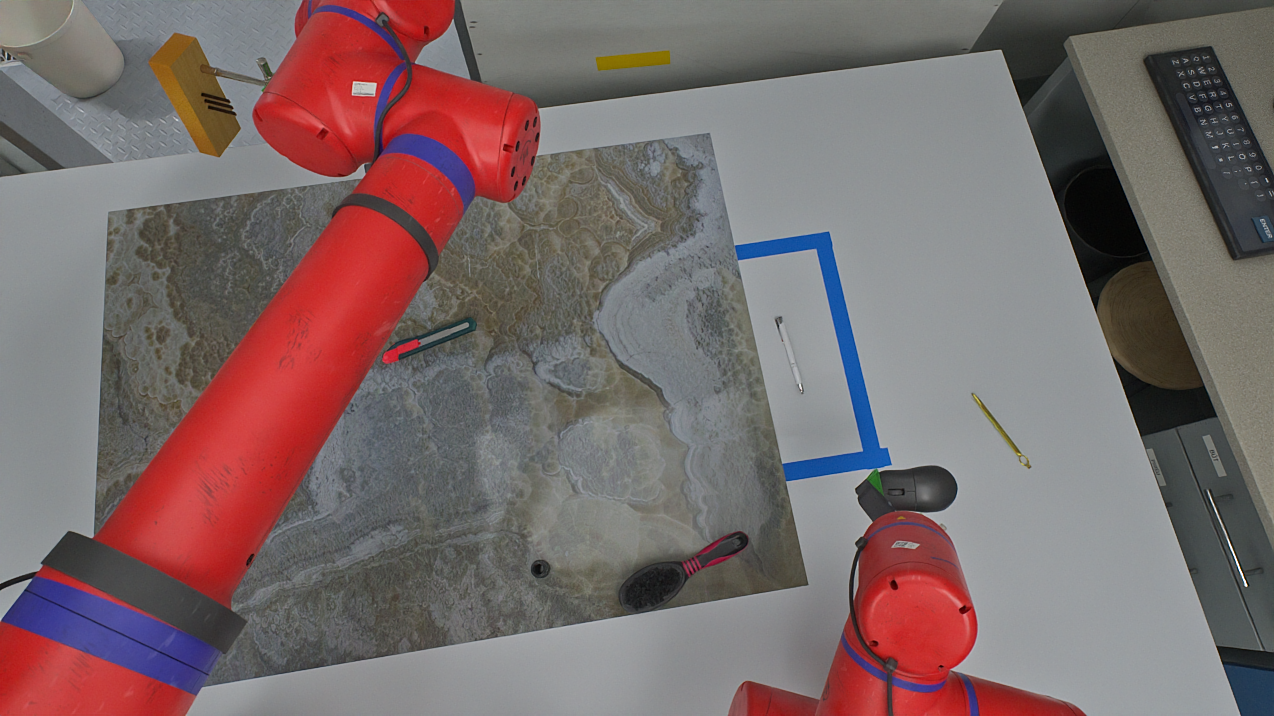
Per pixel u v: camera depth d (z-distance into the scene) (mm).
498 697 1105
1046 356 1270
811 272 1308
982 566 1169
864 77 1426
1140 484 1209
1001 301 1298
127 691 392
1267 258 1349
